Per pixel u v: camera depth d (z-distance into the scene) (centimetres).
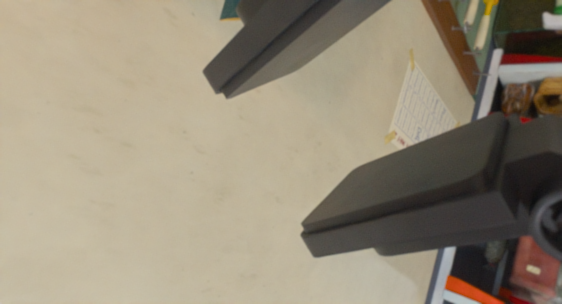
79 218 32.6
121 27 33.0
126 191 35.5
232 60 6.2
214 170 43.2
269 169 50.2
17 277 29.7
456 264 128.5
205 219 43.2
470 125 6.9
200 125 40.8
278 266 54.6
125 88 34.0
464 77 102.9
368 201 6.1
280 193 52.6
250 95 45.7
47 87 29.4
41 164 29.9
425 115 88.2
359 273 74.5
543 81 116.7
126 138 34.8
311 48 7.0
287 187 53.6
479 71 110.8
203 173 42.0
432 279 110.7
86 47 31.1
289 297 57.8
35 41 28.4
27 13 27.8
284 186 53.1
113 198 34.7
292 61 7.2
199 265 43.5
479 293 106.5
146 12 34.5
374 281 80.3
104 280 35.1
